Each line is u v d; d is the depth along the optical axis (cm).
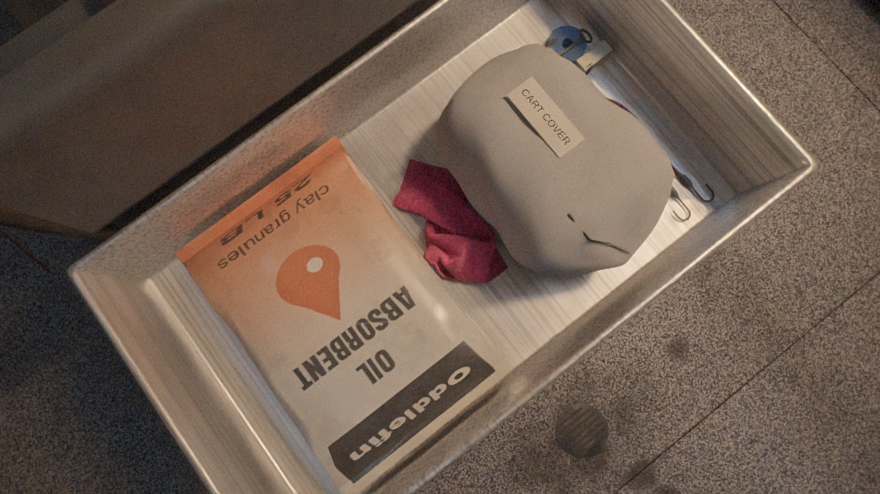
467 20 85.6
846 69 149.4
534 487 134.5
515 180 69.4
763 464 134.0
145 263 83.4
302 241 78.0
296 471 84.0
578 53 91.0
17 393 141.1
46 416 140.0
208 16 52.0
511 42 94.2
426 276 78.5
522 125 69.1
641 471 134.7
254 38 58.9
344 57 85.2
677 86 84.3
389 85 87.0
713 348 138.7
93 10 85.0
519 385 73.8
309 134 83.0
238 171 78.0
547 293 87.3
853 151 145.8
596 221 67.6
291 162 87.3
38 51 84.1
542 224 68.9
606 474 134.6
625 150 67.9
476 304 87.3
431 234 85.0
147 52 50.9
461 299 87.5
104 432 139.1
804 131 147.0
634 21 82.9
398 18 86.0
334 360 75.1
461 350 76.3
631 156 68.1
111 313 72.5
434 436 83.4
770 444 134.7
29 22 125.7
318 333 75.7
